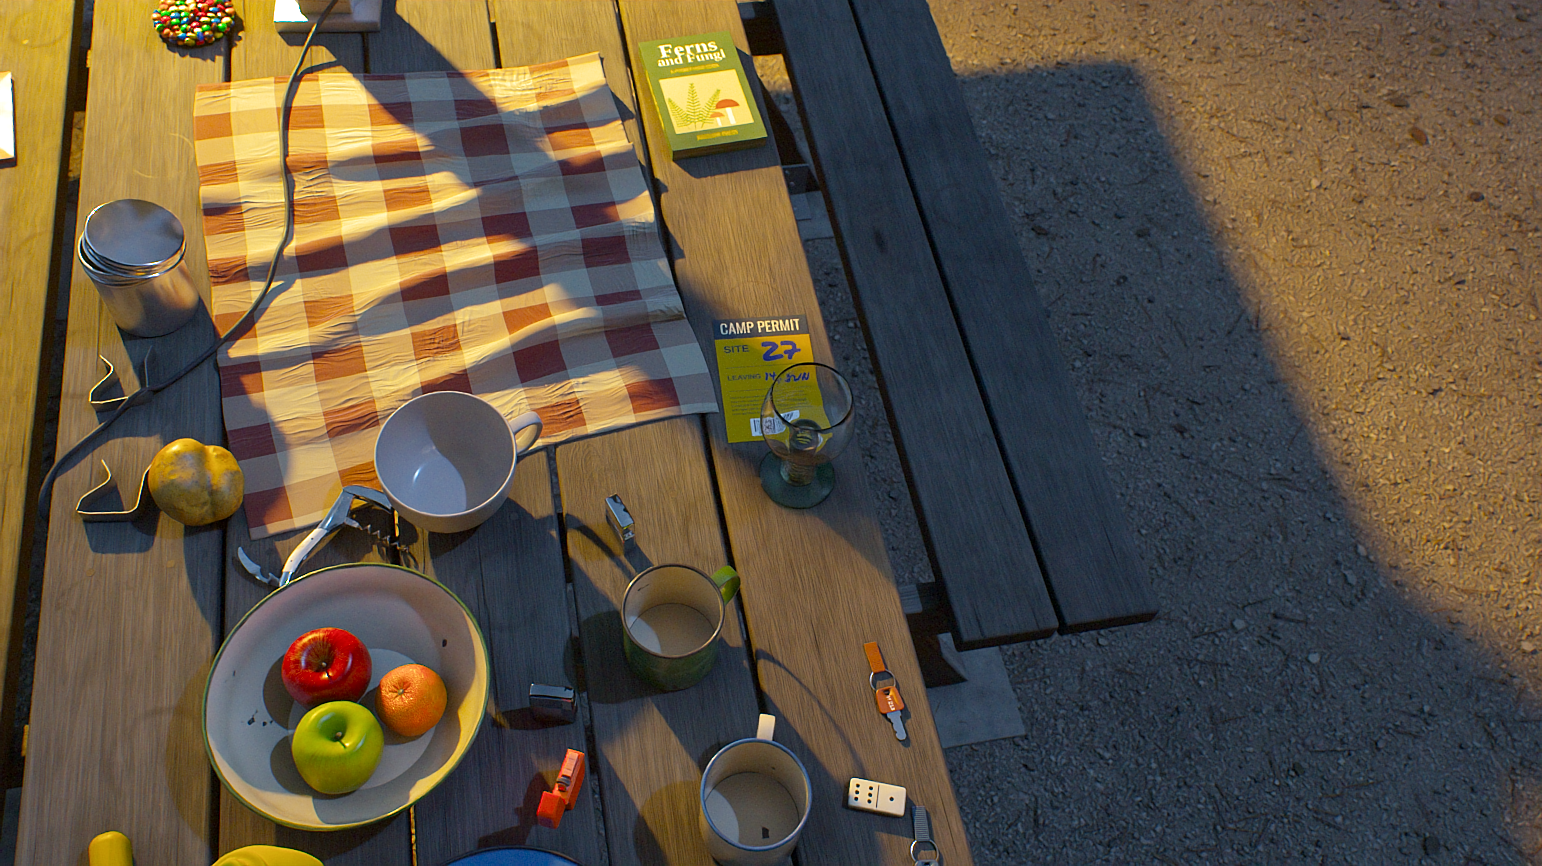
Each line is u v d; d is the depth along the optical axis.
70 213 2.362
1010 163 2.587
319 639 1.114
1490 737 2.014
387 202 1.461
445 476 1.267
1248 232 2.529
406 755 1.134
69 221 2.353
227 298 1.378
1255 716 2.006
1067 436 1.727
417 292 1.383
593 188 1.487
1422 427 2.311
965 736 1.953
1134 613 1.599
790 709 1.180
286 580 1.201
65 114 1.916
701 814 1.079
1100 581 1.617
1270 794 1.942
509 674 1.181
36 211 1.812
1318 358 2.375
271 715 1.134
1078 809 1.911
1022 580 1.610
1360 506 2.217
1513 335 2.434
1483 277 2.504
